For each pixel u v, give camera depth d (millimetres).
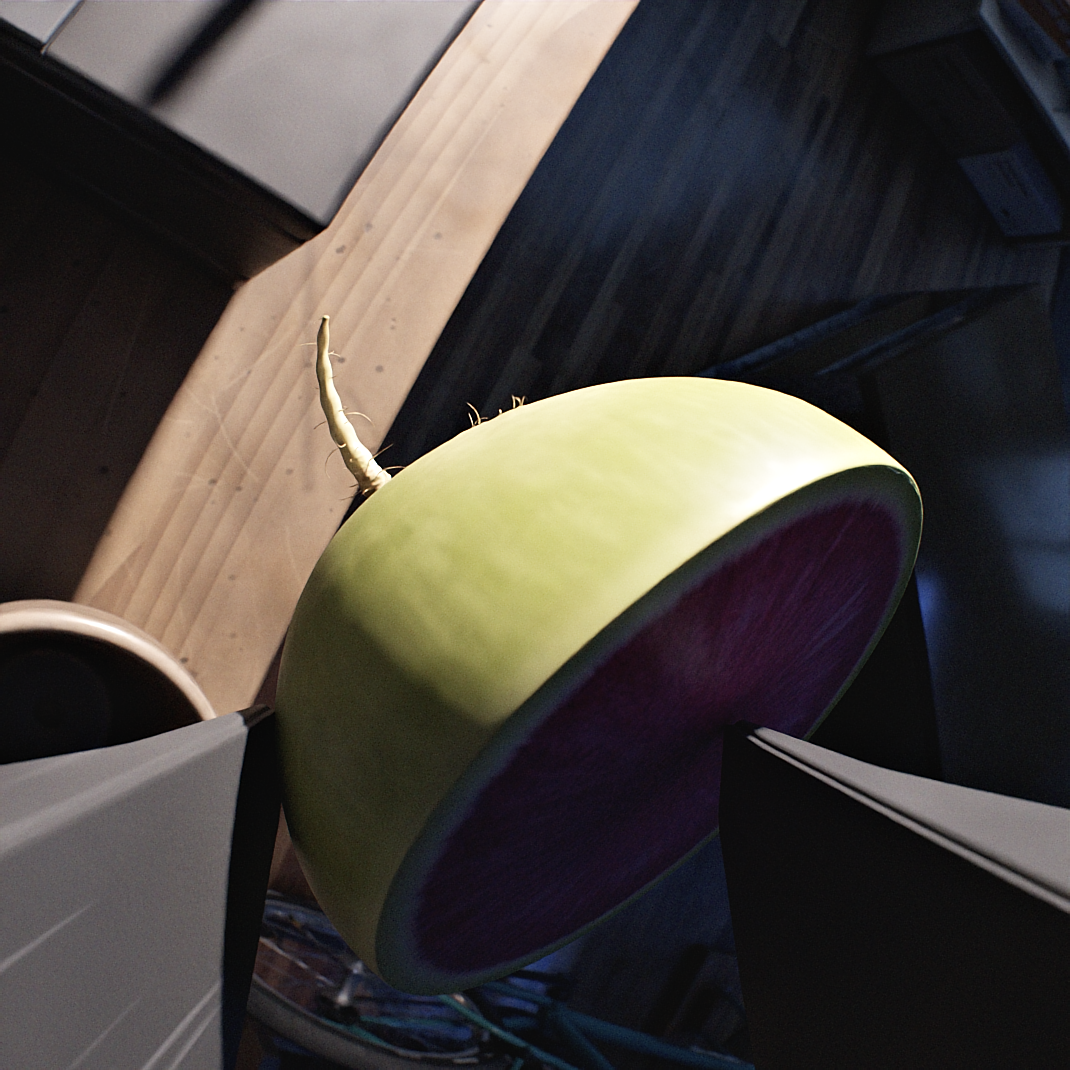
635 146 1545
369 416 370
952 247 2065
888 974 55
